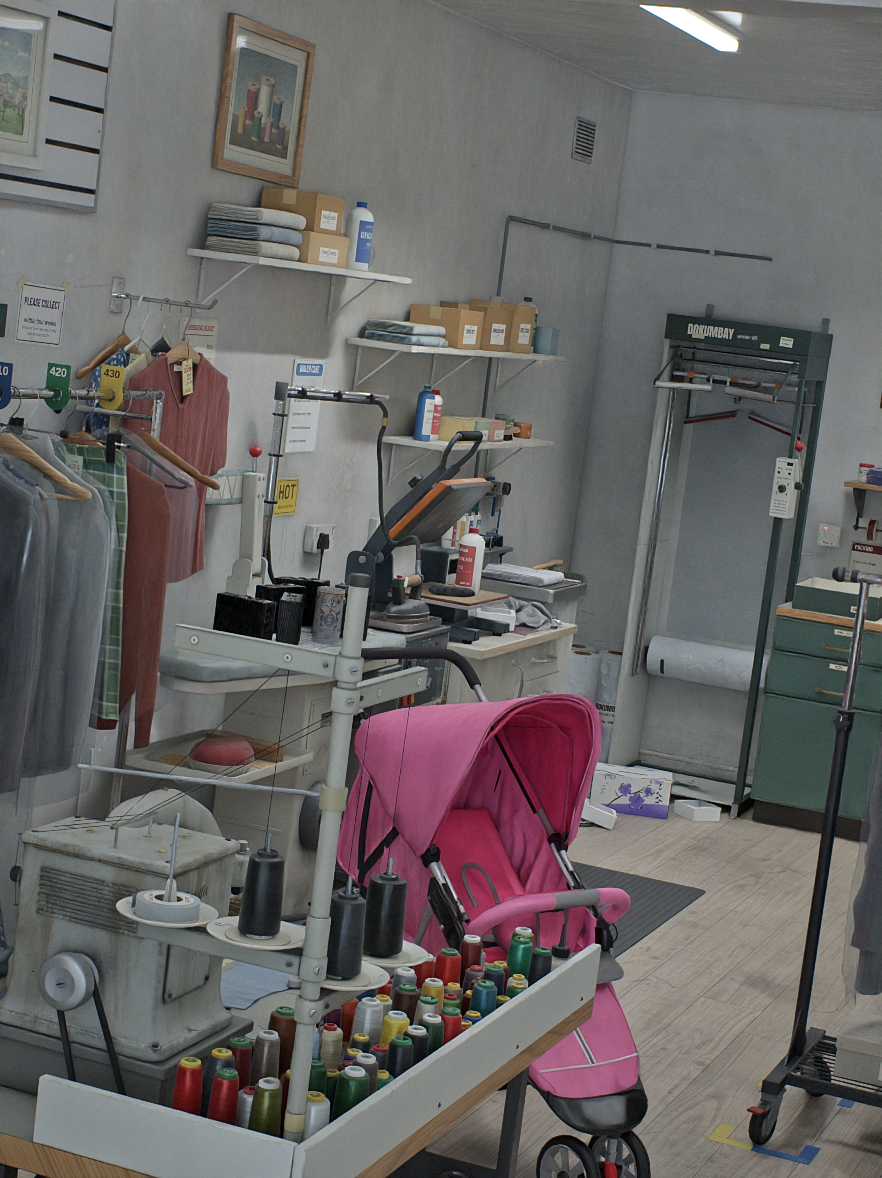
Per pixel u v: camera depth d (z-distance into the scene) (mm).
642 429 9638
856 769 8846
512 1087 3948
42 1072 3186
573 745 5223
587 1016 3977
